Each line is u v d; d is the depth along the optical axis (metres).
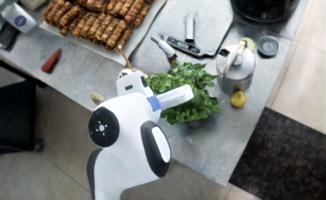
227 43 1.119
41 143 2.141
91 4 1.237
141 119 0.472
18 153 2.232
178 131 1.059
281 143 1.714
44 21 1.453
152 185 1.853
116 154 0.436
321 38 1.849
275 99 1.812
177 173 1.835
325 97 1.720
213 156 0.994
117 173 0.464
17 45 1.458
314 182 1.580
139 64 1.197
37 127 2.258
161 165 0.453
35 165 2.149
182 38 1.149
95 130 0.430
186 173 1.820
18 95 2.182
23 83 2.206
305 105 1.743
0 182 2.195
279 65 1.032
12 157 2.238
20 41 1.461
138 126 0.457
